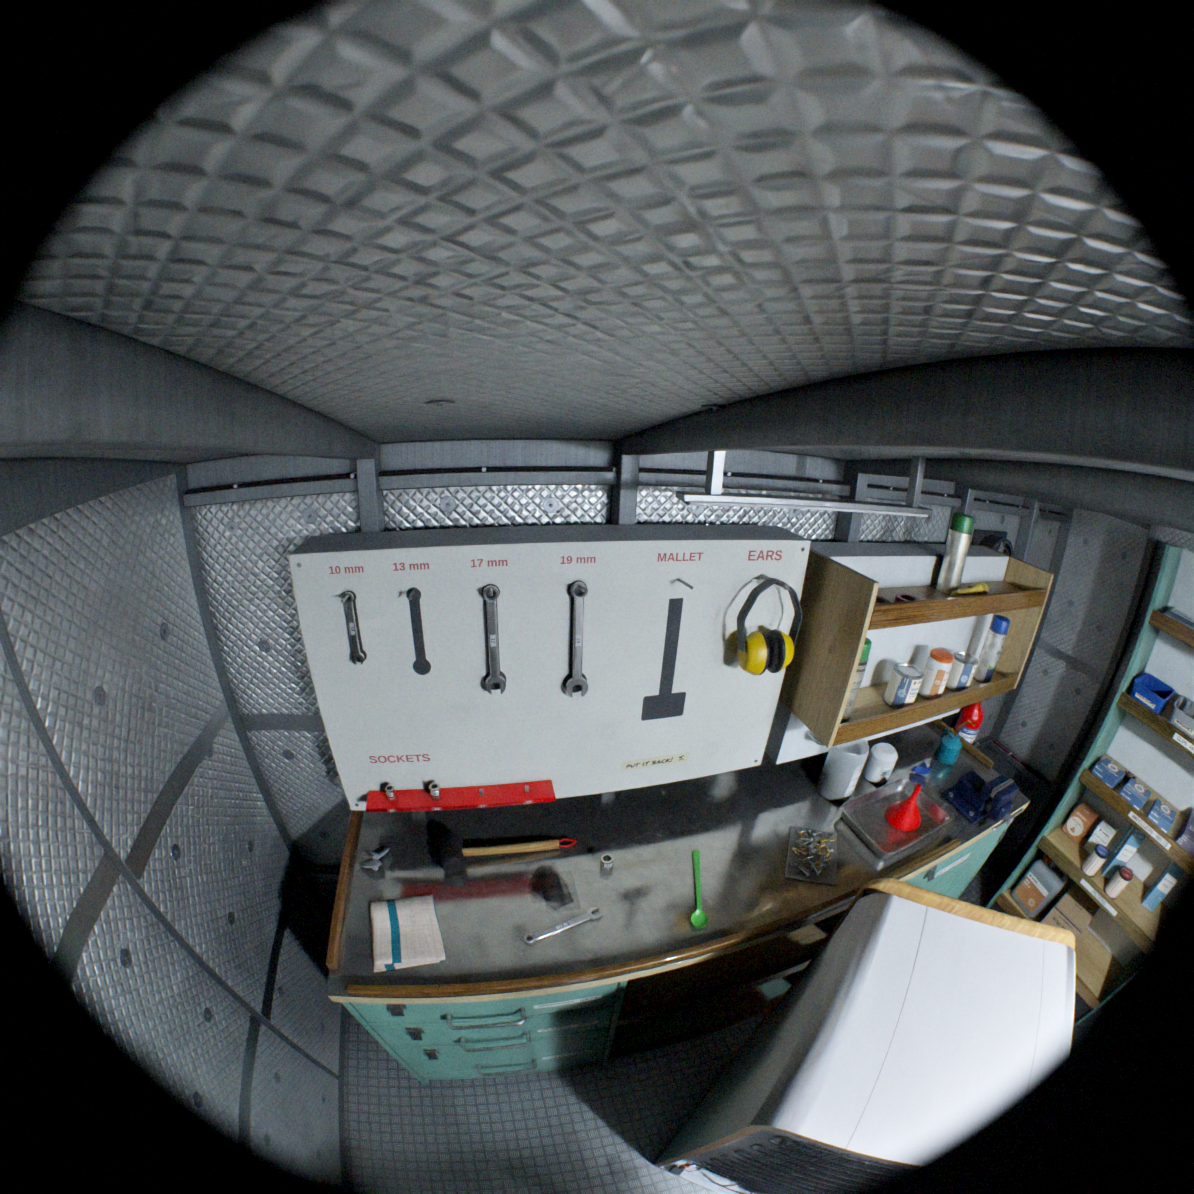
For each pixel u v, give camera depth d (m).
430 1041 0.806
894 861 0.987
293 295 0.168
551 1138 0.844
